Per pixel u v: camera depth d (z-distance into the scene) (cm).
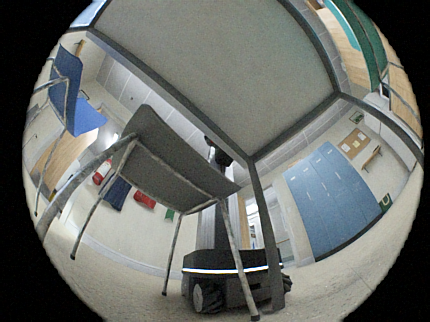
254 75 43.4
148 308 9.8
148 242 113.6
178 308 16.1
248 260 31.0
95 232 66.1
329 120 219.8
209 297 18.4
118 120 177.7
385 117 14.4
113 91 169.3
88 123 42.2
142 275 57.9
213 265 27.8
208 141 102.2
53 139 48.1
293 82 43.8
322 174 164.3
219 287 24.1
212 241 56.1
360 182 100.7
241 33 32.0
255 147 65.3
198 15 25.9
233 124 57.2
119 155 33.5
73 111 20.2
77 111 35.9
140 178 39.4
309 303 9.2
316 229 123.1
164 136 30.8
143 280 41.6
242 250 33.5
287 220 203.3
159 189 43.1
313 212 142.7
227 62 40.2
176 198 46.6
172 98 48.5
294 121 55.7
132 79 164.2
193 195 46.0
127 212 116.4
